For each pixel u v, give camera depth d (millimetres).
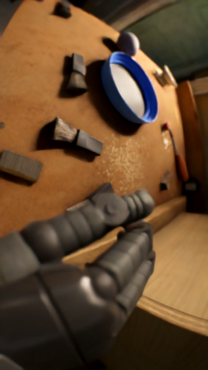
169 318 84
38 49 144
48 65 160
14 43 117
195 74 1419
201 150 515
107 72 205
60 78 176
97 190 219
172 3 406
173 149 460
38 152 164
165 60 1217
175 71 1396
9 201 142
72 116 195
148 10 559
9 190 142
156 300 113
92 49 214
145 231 71
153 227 282
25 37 125
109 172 245
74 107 196
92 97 218
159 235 285
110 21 789
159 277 153
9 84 129
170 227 320
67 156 192
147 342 94
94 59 218
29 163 152
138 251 58
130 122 287
